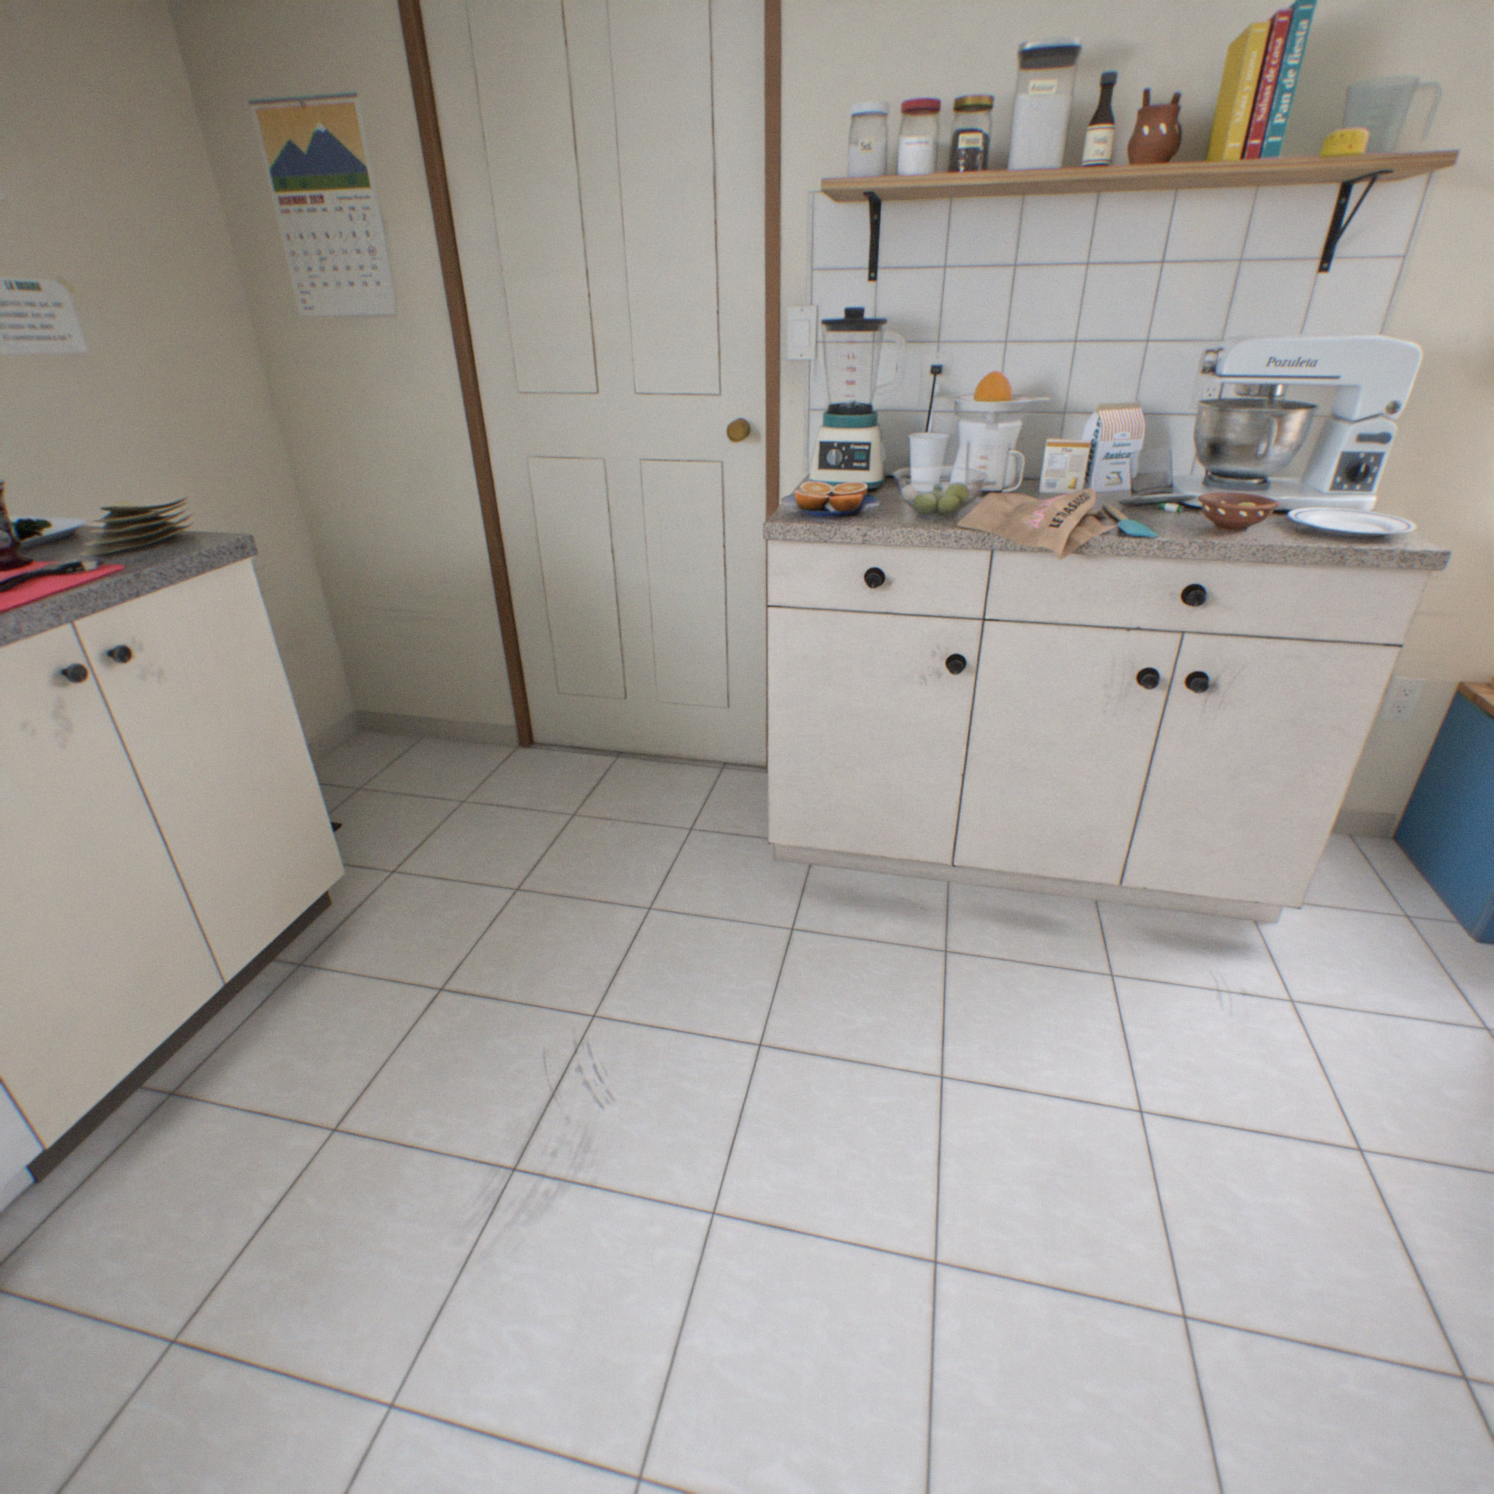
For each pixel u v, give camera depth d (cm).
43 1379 113.6
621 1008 171.9
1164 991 174.2
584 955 186.1
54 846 129.4
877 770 189.5
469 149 197.0
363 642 269.2
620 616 245.8
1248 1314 118.9
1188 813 177.2
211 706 155.3
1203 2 155.6
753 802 241.8
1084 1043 162.3
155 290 199.2
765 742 254.7
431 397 225.5
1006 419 183.8
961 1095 152.1
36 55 169.5
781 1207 133.8
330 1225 132.1
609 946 188.5
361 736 282.2
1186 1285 122.5
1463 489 182.0
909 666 176.0
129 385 195.2
